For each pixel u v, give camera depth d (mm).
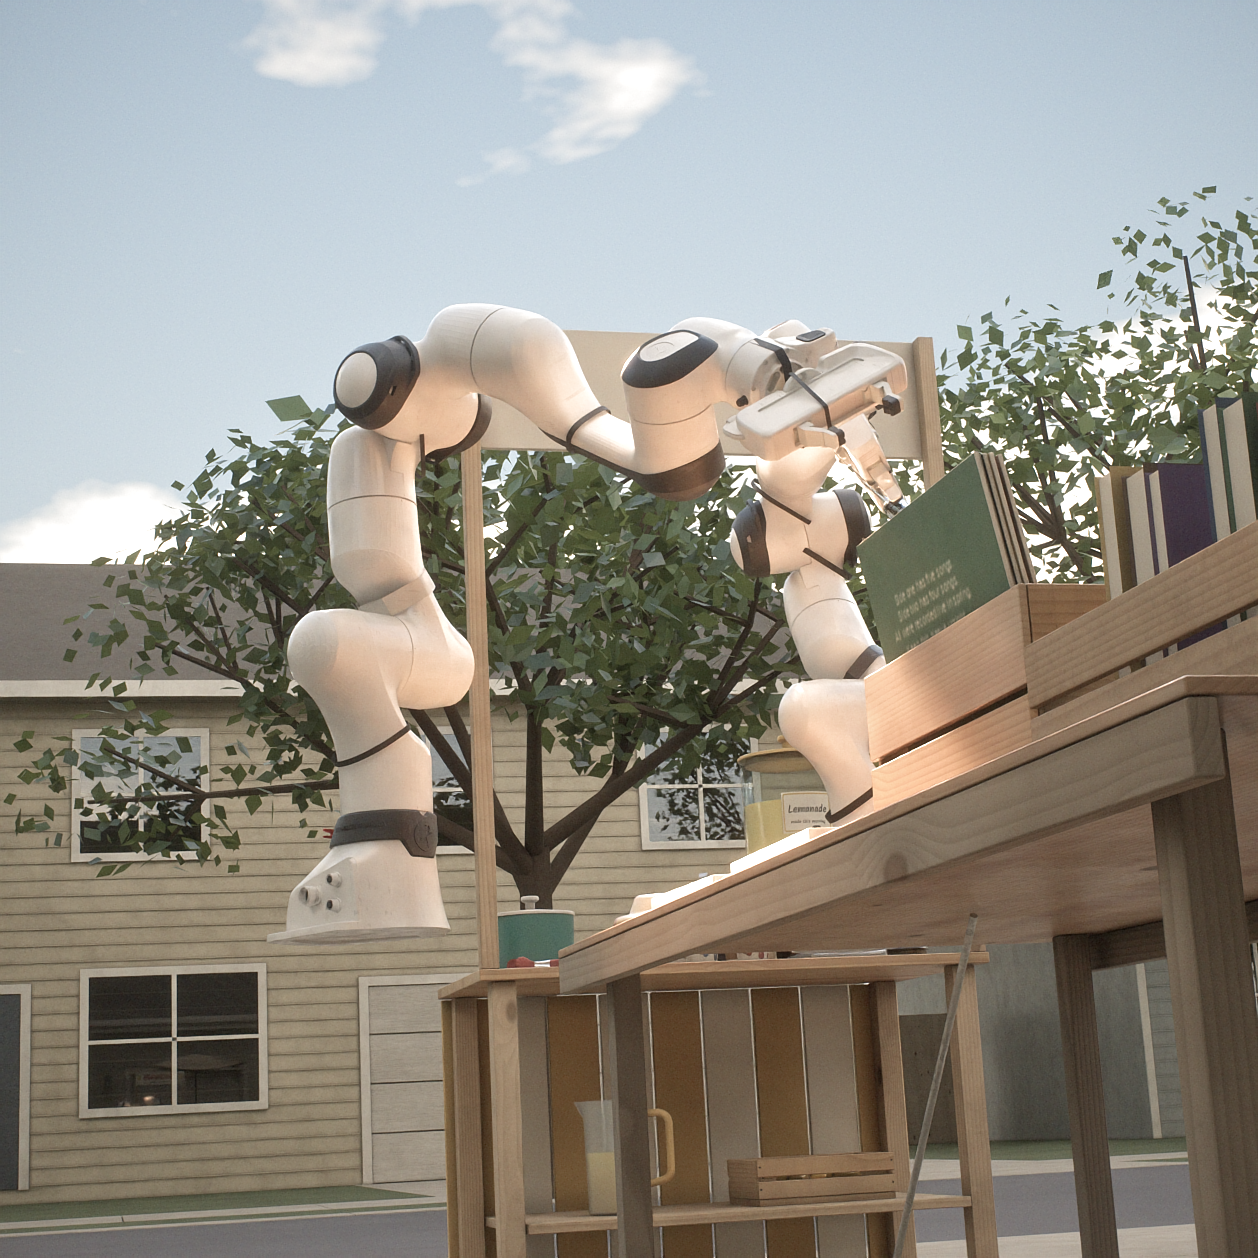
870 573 2147
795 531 3296
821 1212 3807
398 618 2639
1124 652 1561
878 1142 4346
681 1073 4285
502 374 2544
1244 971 1312
